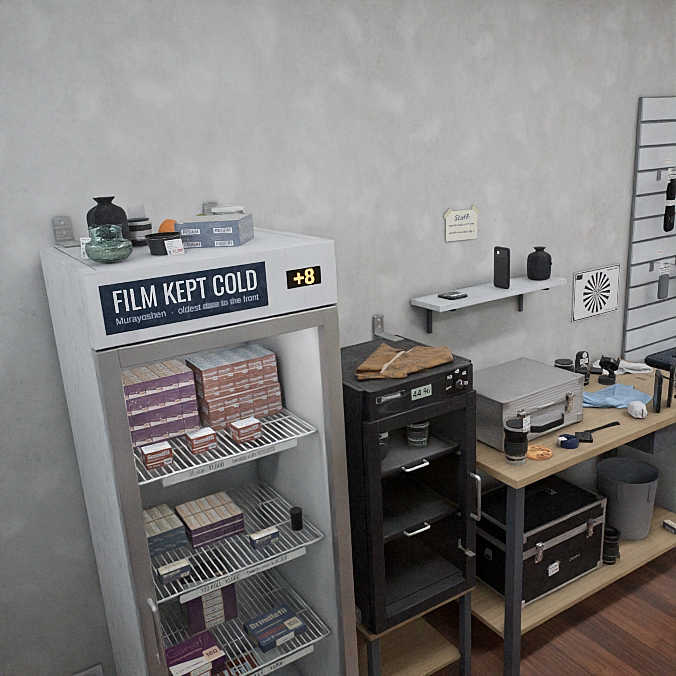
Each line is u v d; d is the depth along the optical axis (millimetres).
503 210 2470
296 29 1898
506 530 2124
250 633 1790
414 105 2164
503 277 2375
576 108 2556
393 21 2057
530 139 2465
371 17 2015
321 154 2025
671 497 2967
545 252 2474
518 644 2229
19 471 1758
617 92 2658
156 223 1807
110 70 1666
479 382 2321
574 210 2674
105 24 1638
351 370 1925
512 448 2066
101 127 1683
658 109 2775
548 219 2606
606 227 2801
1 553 1779
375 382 1816
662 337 3148
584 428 2319
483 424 2228
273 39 1869
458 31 2193
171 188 1809
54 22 1579
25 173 1615
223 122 1845
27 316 1687
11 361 1690
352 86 2031
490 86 2313
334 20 1954
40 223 1657
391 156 2160
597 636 2455
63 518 1847
